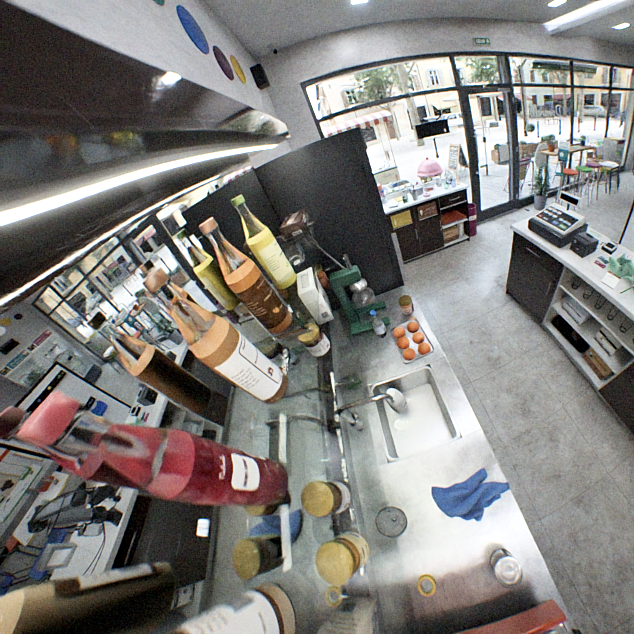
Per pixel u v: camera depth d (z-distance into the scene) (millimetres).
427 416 950
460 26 1615
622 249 958
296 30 1319
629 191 2627
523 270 1709
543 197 2947
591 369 1091
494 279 2380
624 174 3183
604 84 11008
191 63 468
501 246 2788
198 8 506
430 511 481
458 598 230
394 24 1584
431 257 3101
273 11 926
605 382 916
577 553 390
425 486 564
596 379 1016
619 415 744
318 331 683
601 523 435
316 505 278
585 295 1136
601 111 11960
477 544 340
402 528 453
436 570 309
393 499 552
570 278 1302
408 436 895
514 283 1914
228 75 808
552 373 1325
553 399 1168
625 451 624
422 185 2843
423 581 291
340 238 1256
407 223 2740
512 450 1034
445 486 542
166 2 301
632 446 617
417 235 2864
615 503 466
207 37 594
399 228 2755
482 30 1639
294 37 1439
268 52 1547
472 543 348
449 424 837
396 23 1577
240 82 1008
